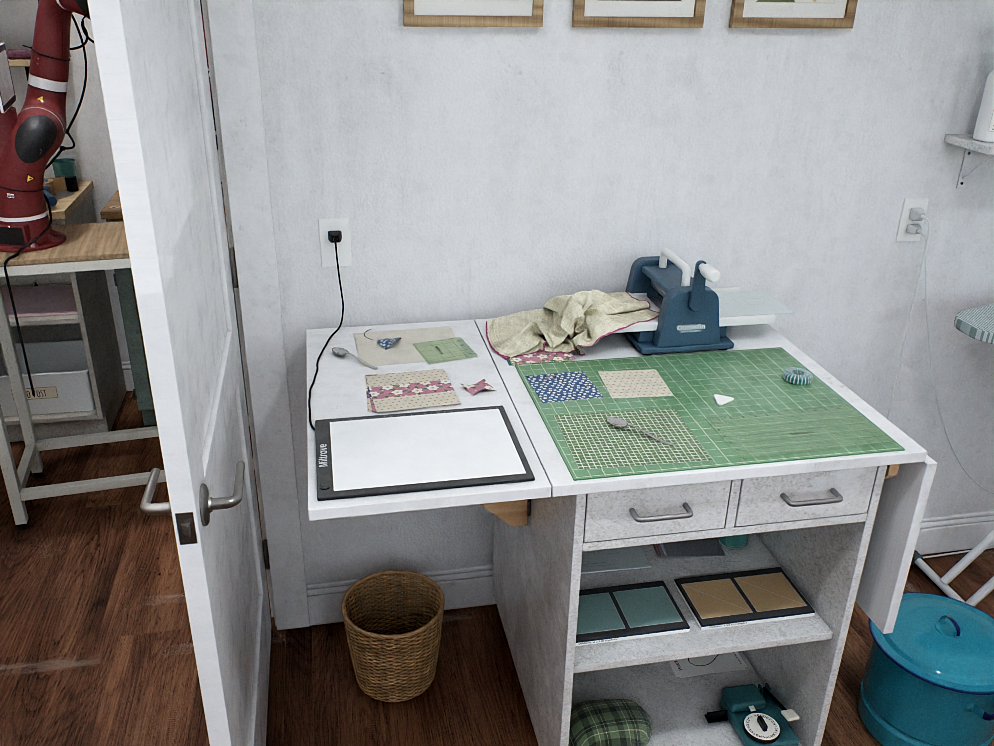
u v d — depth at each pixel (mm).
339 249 2059
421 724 2175
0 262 2523
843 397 1798
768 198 2222
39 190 2603
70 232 2789
